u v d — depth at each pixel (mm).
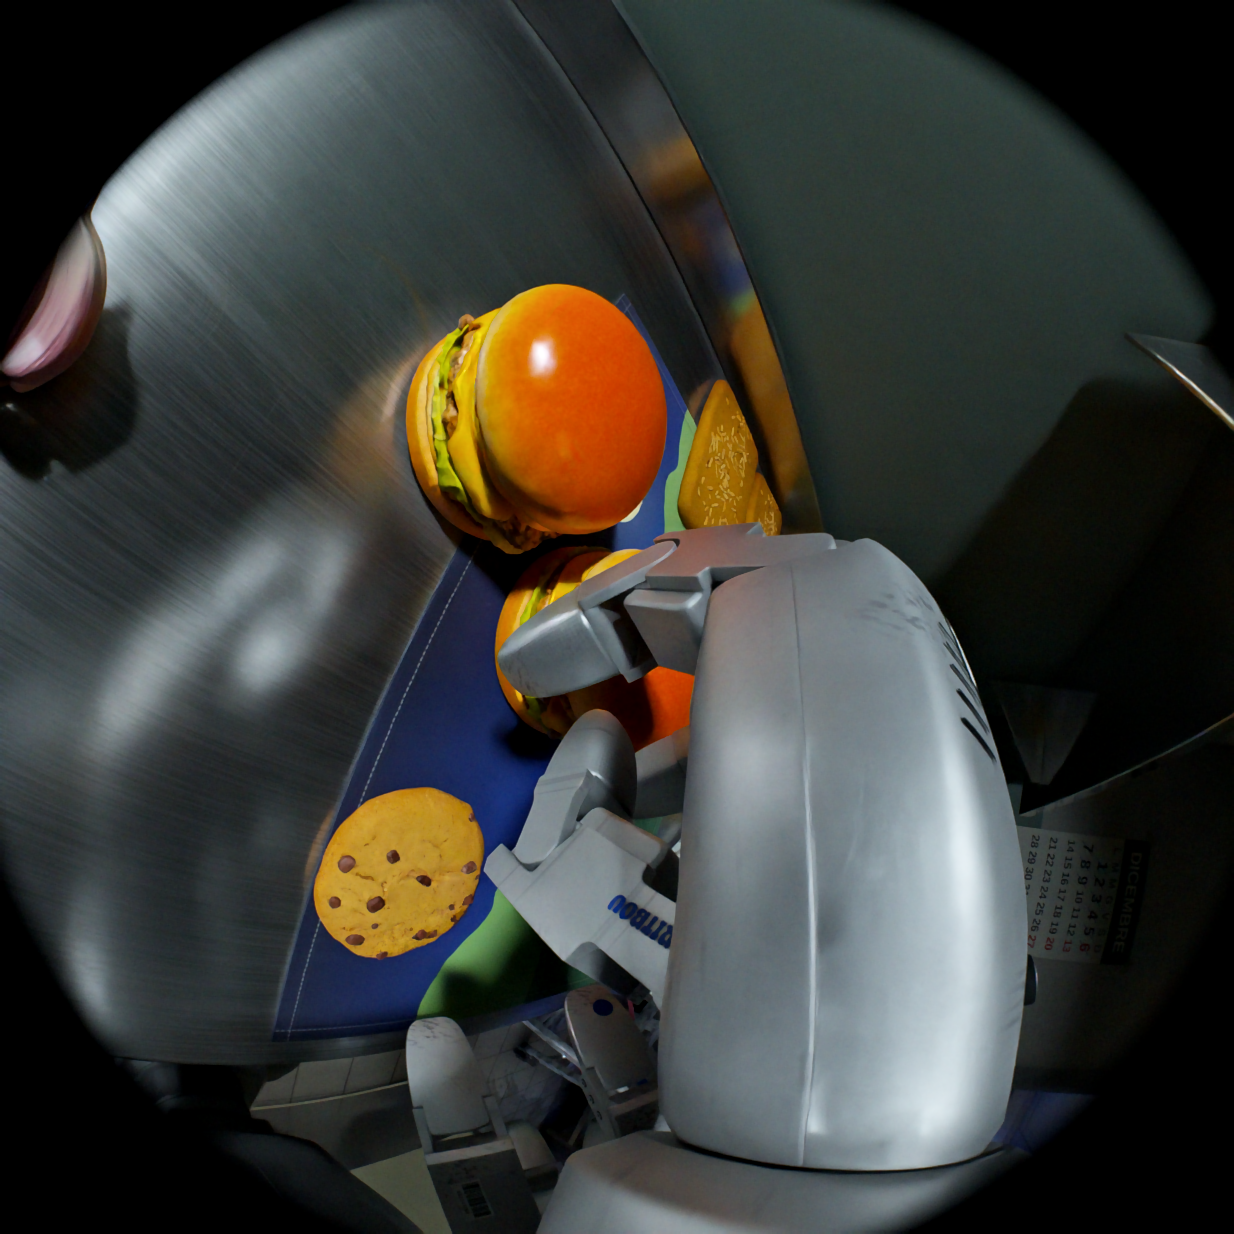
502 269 182
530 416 126
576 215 214
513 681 122
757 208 263
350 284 126
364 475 150
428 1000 182
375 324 140
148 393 80
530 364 122
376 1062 932
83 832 68
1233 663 160
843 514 558
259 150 76
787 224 266
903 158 178
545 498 145
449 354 143
